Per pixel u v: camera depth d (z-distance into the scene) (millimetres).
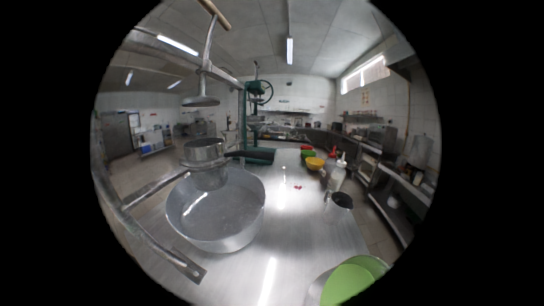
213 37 1245
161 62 1353
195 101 144
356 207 892
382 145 876
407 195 422
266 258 143
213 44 1482
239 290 61
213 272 89
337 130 2738
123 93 1334
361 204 908
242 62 2584
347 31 748
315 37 1230
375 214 654
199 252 127
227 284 70
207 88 4319
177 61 98
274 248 170
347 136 1897
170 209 163
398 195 483
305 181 463
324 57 1883
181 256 95
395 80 611
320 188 400
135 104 2148
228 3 504
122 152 1510
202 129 4120
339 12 436
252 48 1868
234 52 1979
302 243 176
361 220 676
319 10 546
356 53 1220
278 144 1890
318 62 2220
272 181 471
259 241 190
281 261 134
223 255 138
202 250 135
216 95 4320
